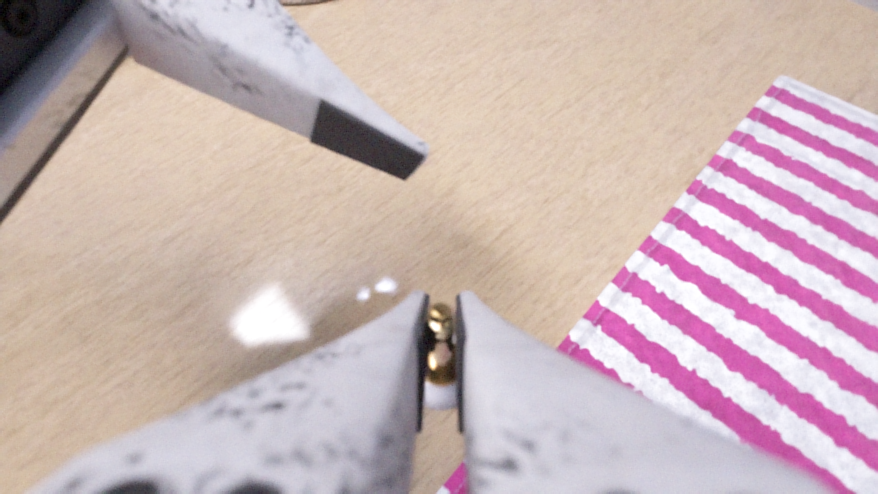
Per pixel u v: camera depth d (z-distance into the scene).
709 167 0.224
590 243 0.211
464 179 0.234
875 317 0.182
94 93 0.096
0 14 0.065
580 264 0.205
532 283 0.202
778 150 0.227
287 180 0.243
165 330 0.204
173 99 0.282
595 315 0.191
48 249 0.231
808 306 0.186
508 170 0.235
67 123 0.091
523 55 0.279
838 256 0.196
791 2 0.287
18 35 0.070
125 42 0.090
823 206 0.209
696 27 0.281
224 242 0.225
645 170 0.229
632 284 0.196
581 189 0.226
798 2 0.286
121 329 0.206
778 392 0.170
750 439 0.163
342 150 0.110
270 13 0.091
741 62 0.263
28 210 0.245
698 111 0.246
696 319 0.187
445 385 0.106
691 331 0.184
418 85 0.273
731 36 0.275
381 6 0.316
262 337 0.199
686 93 0.254
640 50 0.274
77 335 0.206
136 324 0.206
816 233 0.202
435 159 0.243
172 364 0.195
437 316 0.075
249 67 0.089
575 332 0.188
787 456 0.160
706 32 0.278
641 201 0.220
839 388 0.170
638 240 0.210
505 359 0.055
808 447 0.161
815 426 0.164
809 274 0.193
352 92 0.097
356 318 0.200
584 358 0.182
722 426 0.166
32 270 0.225
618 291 0.195
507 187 0.230
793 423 0.165
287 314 0.203
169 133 0.267
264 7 0.090
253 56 0.087
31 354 0.203
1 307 0.216
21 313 0.213
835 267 0.194
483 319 0.074
